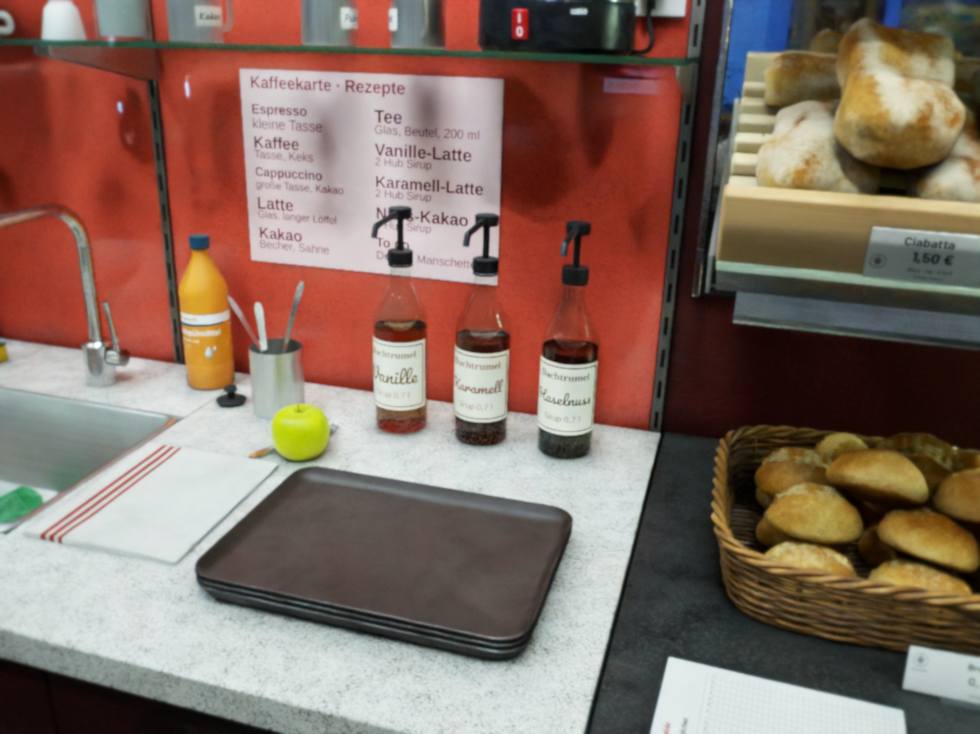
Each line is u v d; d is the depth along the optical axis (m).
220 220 1.430
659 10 1.125
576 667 0.821
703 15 1.123
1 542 0.987
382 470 1.183
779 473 1.014
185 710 0.838
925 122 0.679
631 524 1.069
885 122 0.685
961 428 1.213
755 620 0.896
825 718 0.761
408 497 1.076
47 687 0.888
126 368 1.507
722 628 0.882
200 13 1.143
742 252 0.746
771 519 0.936
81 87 1.420
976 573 0.940
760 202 0.716
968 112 0.814
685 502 1.124
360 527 1.009
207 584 0.886
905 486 0.896
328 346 1.451
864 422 1.249
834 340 1.222
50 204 1.275
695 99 1.165
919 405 1.219
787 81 0.945
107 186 1.469
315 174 1.352
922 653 0.791
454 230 1.319
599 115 1.205
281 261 1.420
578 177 1.242
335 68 1.289
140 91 1.392
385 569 0.931
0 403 1.413
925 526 0.885
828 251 0.724
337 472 1.107
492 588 0.905
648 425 1.337
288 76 1.311
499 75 1.226
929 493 0.943
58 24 1.254
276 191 1.381
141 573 0.941
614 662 0.829
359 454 1.226
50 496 1.437
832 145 0.746
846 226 0.707
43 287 1.580
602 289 1.287
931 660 0.789
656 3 1.123
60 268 1.554
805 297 0.802
